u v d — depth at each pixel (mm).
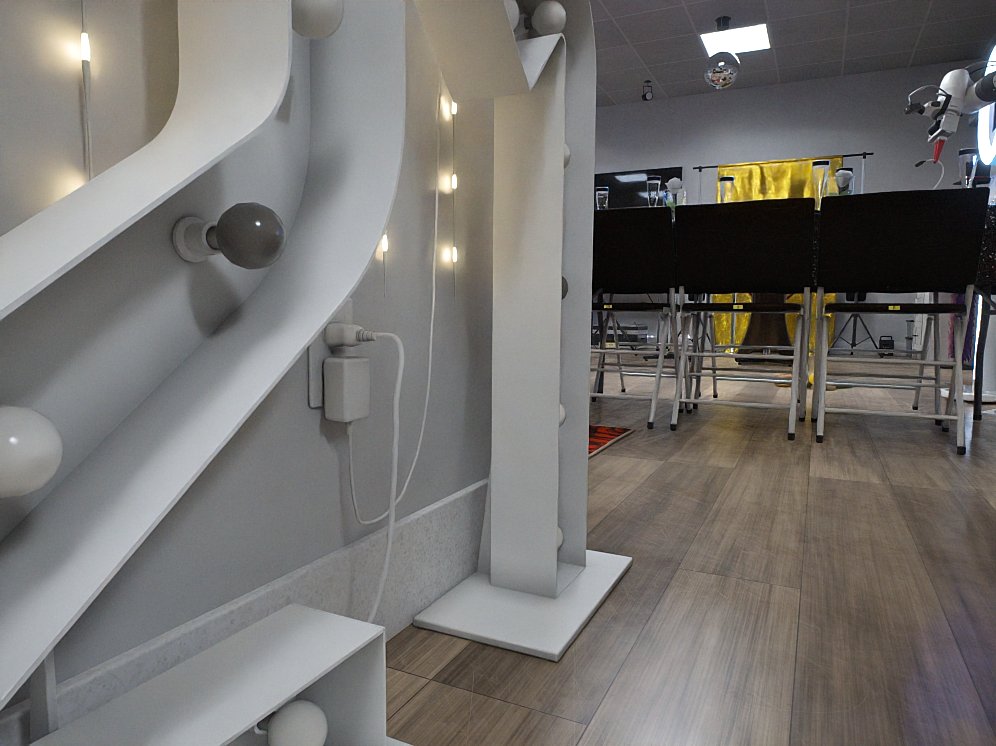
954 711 669
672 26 5800
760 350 7357
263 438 624
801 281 2234
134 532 340
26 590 328
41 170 435
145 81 498
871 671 745
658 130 7806
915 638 822
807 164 6801
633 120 7925
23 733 428
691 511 1352
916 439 2169
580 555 1018
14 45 416
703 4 5380
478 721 648
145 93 498
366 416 704
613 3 5382
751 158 7386
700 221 2277
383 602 791
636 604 915
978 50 6219
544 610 867
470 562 990
